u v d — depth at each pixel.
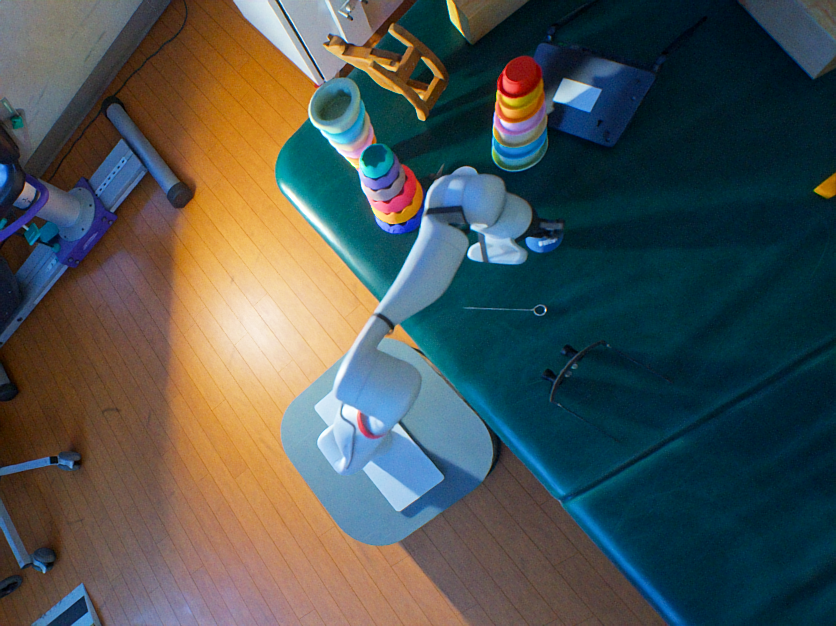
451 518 1.535
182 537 2.015
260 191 1.968
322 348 1.787
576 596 1.366
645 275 0.955
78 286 2.433
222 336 2.000
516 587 1.437
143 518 2.121
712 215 0.913
